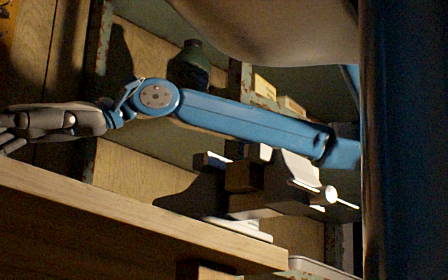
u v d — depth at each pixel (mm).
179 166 2387
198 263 1385
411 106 880
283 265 1453
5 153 1645
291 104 2394
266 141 1667
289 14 1091
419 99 881
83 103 1605
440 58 894
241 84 1942
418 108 877
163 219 1265
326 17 1090
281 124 1674
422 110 875
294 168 1355
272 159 1354
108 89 2272
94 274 1522
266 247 1431
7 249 1372
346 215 2772
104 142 2215
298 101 2848
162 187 2334
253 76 2028
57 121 1572
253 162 1380
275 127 1671
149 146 2251
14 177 1085
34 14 2144
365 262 855
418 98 882
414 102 881
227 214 1387
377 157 875
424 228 825
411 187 846
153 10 2325
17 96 2042
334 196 1333
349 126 1722
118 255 1388
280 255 1454
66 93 2159
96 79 2191
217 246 1340
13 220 1216
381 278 823
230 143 1892
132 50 2378
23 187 1092
